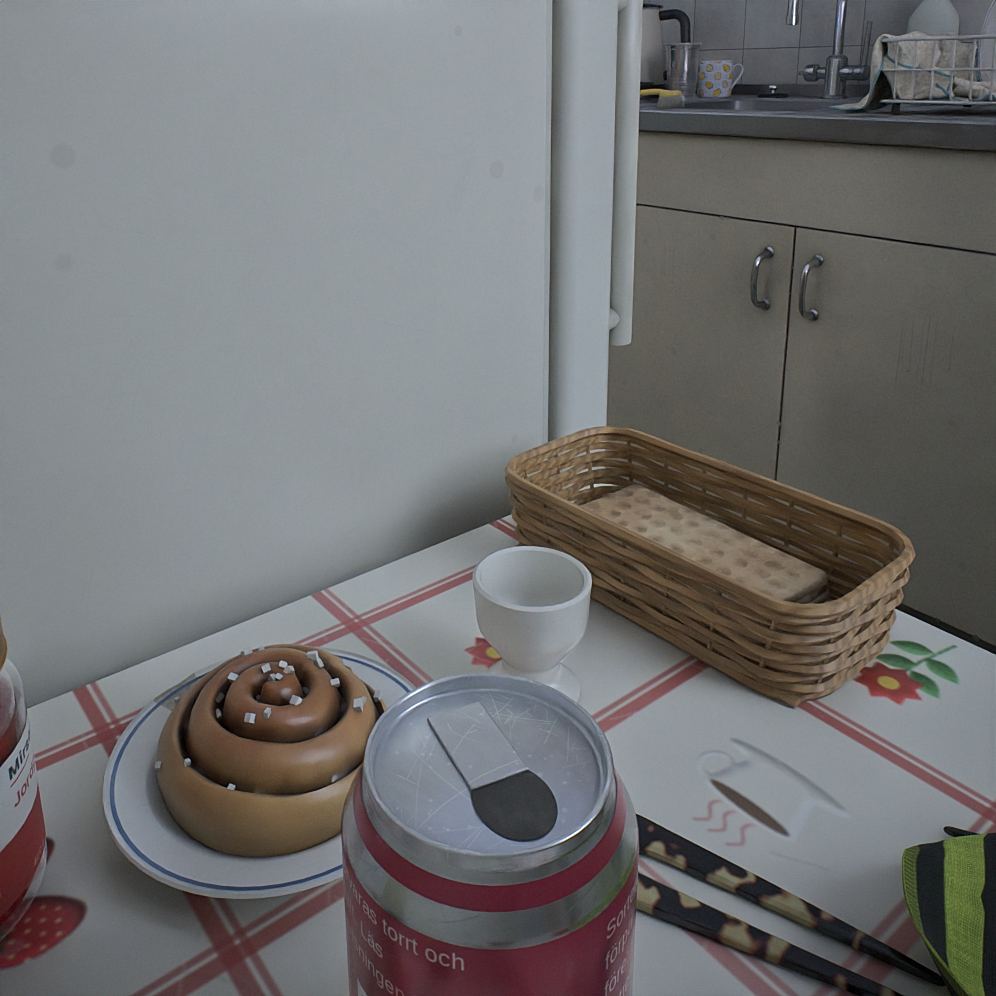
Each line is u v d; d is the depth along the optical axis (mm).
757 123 1571
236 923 289
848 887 295
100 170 387
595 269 579
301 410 468
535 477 513
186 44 398
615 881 185
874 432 1515
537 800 191
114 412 410
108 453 412
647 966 272
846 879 298
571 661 410
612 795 195
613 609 443
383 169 470
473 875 177
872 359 1497
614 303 655
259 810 299
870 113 1579
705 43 2324
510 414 558
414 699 221
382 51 457
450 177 497
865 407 1521
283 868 293
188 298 421
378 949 187
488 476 557
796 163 1549
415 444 518
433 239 498
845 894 293
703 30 2322
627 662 408
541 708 219
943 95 1468
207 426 439
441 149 490
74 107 376
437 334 512
